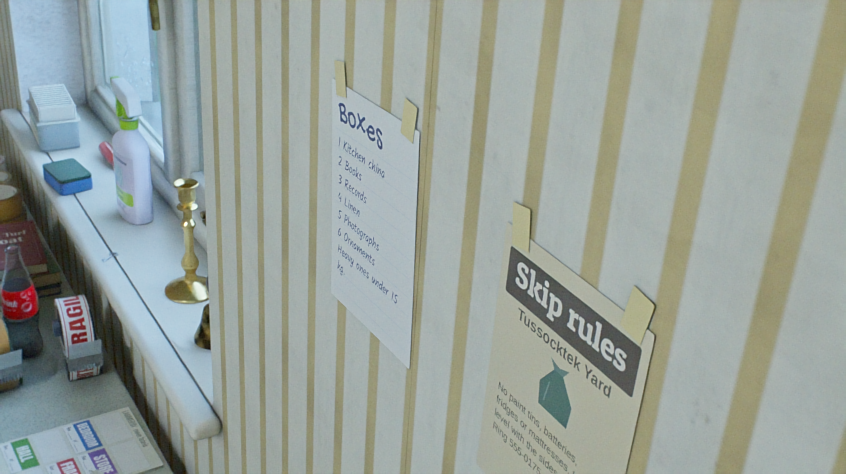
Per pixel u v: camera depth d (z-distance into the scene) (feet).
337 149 2.989
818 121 1.527
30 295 5.778
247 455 4.332
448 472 2.770
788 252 1.622
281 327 3.684
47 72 7.587
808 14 1.507
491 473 2.562
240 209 3.829
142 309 5.305
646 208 1.890
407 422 2.932
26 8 7.322
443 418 2.737
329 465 3.527
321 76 2.999
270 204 3.550
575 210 2.075
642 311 1.945
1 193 7.249
